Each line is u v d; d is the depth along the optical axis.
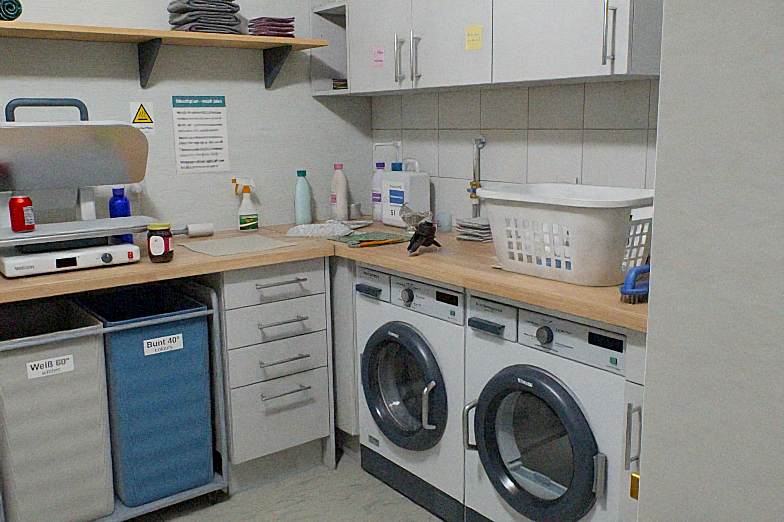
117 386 2.377
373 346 2.637
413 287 2.469
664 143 0.490
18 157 2.296
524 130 2.725
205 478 2.613
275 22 2.916
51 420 2.260
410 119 3.250
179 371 2.488
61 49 2.634
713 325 0.478
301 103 3.246
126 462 2.434
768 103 0.432
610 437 1.888
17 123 2.252
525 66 2.250
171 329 2.448
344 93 3.052
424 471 2.556
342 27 3.285
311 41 2.931
